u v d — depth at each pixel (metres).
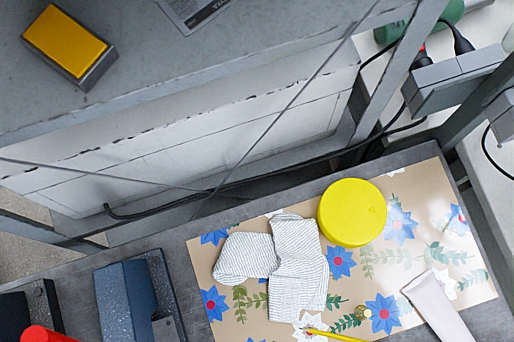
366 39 1.082
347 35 0.531
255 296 0.913
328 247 0.931
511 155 0.964
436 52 1.071
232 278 0.914
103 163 0.741
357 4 0.524
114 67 0.514
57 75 0.514
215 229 0.945
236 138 0.829
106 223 0.983
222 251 0.914
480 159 0.964
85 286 0.927
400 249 0.927
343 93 0.794
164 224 1.343
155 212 0.998
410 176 0.958
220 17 0.524
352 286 0.913
